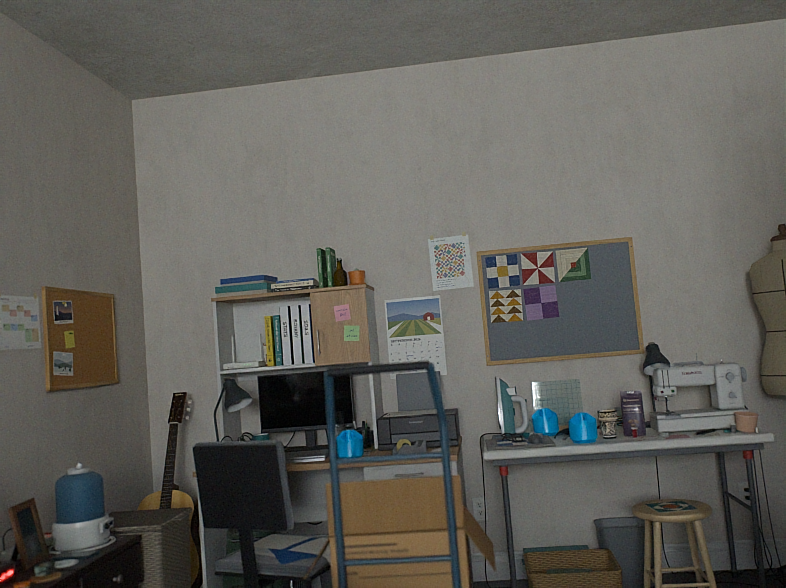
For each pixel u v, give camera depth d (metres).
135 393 3.975
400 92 4.065
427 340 3.952
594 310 3.844
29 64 3.274
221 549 3.585
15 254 3.053
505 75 4.003
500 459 3.264
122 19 3.254
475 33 3.712
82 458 3.410
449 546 2.202
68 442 3.310
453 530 2.194
